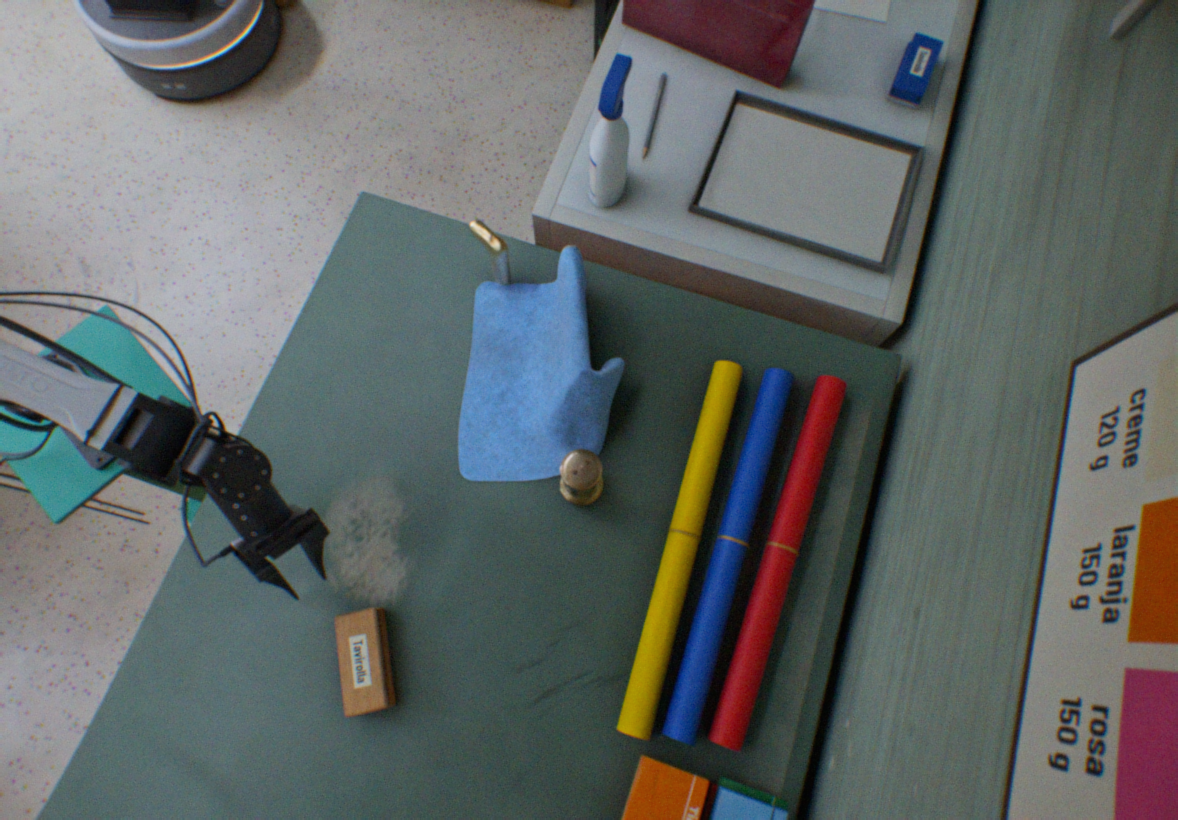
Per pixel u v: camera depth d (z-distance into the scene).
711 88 1.260
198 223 2.193
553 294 1.080
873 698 0.836
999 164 0.997
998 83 1.116
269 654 0.942
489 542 0.986
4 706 1.792
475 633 0.951
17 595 1.868
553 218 1.182
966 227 1.047
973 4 1.320
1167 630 0.430
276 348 2.075
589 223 1.180
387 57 2.381
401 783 0.898
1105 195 0.688
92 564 1.892
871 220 1.180
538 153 2.277
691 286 1.233
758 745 0.914
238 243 2.174
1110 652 0.469
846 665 0.951
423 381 1.054
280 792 0.894
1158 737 0.415
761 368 1.064
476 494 1.005
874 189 1.198
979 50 1.281
